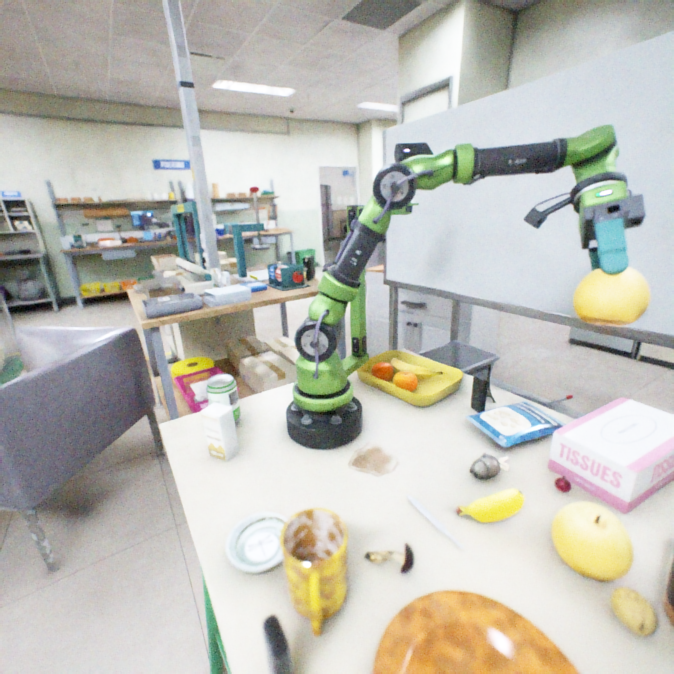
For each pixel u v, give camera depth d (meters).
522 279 1.190
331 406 0.721
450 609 0.414
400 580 0.465
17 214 4.917
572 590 0.444
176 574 1.272
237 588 0.465
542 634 0.386
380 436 0.762
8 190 5.039
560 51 3.245
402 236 1.623
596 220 0.489
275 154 6.852
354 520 0.559
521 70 3.540
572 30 3.147
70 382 1.335
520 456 0.678
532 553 0.491
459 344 2.079
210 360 2.343
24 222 4.998
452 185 1.340
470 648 0.387
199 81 4.730
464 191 1.302
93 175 5.479
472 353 2.010
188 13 3.176
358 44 3.916
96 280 5.850
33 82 4.589
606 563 0.427
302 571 0.394
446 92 3.464
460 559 0.488
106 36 3.518
